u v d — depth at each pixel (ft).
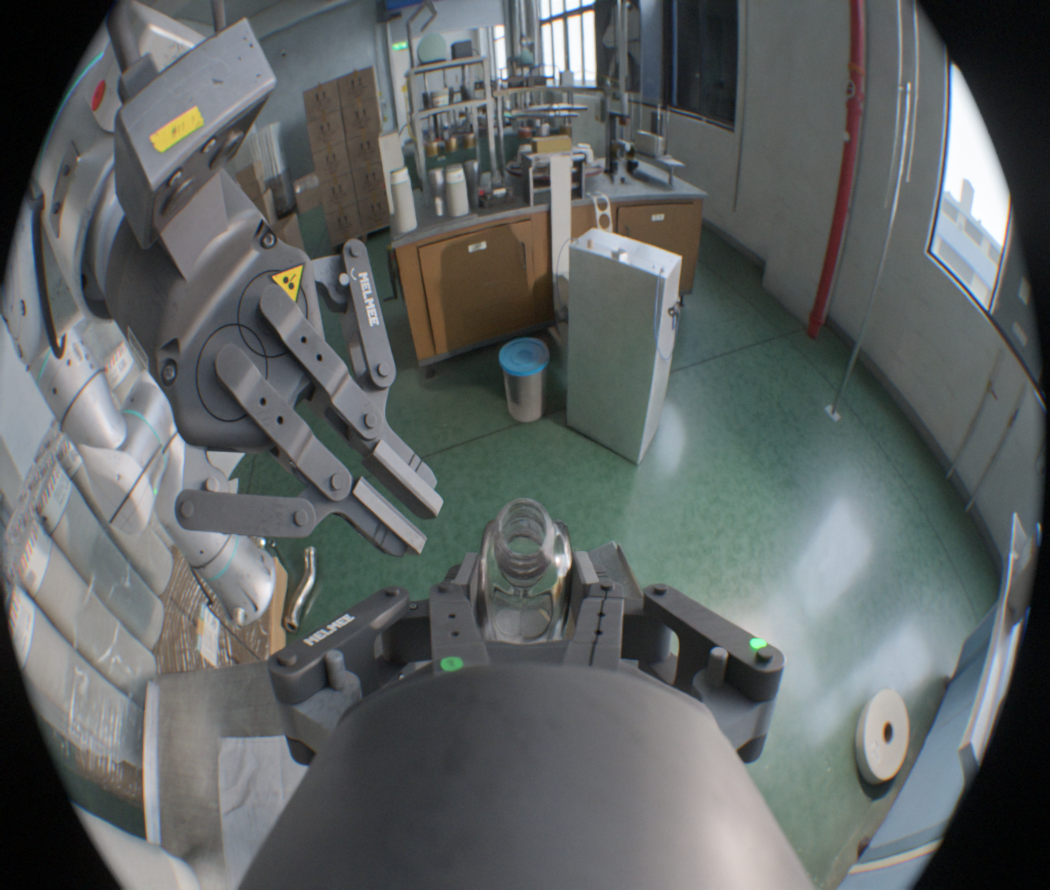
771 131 8.397
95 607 1.325
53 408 0.609
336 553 5.515
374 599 0.377
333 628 0.307
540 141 6.036
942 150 2.770
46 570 0.822
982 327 3.013
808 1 4.098
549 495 5.968
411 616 0.385
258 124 19.842
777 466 5.852
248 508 0.366
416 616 0.386
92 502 1.586
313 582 5.082
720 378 7.418
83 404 0.757
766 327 8.645
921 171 3.714
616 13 11.831
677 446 6.363
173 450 1.366
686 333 8.494
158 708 1.410
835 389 7.006
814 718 3.229
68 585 1.045
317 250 15.087
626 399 5.698
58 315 0.272
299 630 4.694
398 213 5.991
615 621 0.300
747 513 5.365
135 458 1.031
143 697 1.633
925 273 4.621
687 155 12.783
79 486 1.437
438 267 6.650
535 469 6.307
